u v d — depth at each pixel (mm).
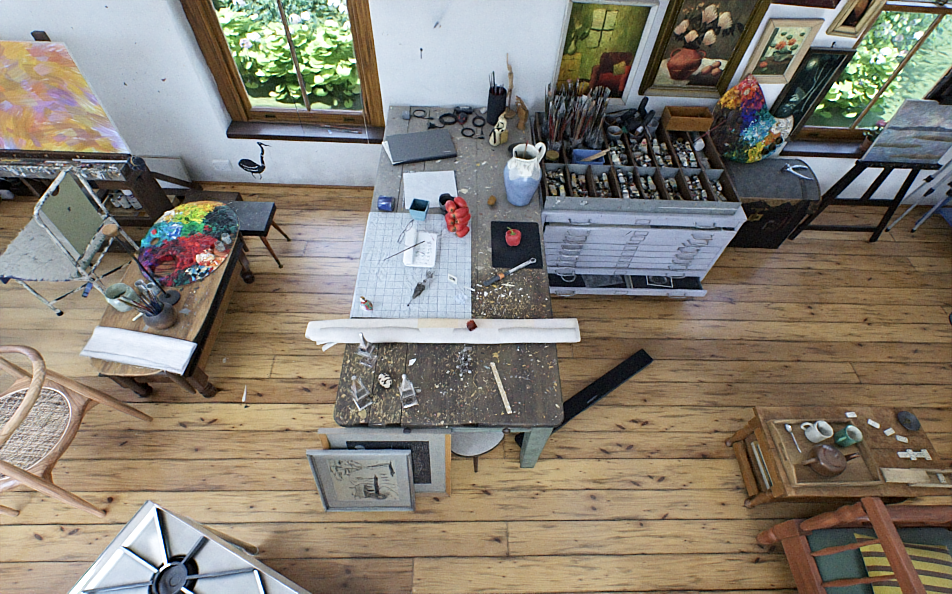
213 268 2451
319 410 2611
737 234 3405
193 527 1464
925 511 1831
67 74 2361
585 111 2594
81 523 2223
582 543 2300
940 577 1806
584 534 2324
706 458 2584
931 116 2838
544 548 2277
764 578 2258
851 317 3212
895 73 3147
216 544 1426
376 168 3517
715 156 2863
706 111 2979
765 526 2396
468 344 2048
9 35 2694
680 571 2254
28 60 2305
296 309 2987
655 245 2851
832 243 3622
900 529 2103
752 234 3408
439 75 2935
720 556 2302
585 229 2670
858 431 2183
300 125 3333
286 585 1388
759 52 2819
